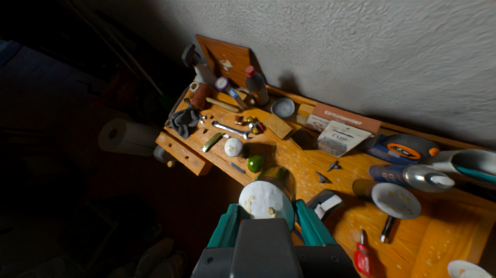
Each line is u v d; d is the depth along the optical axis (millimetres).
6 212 1859
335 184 474
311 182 496
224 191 1454
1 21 1555
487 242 378
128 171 1925
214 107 711
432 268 367
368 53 331
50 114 2763
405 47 296
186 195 1576
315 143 503
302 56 432
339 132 405
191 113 709
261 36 439
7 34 1588
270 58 515
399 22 269
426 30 266
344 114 390
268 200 159
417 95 379
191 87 774
